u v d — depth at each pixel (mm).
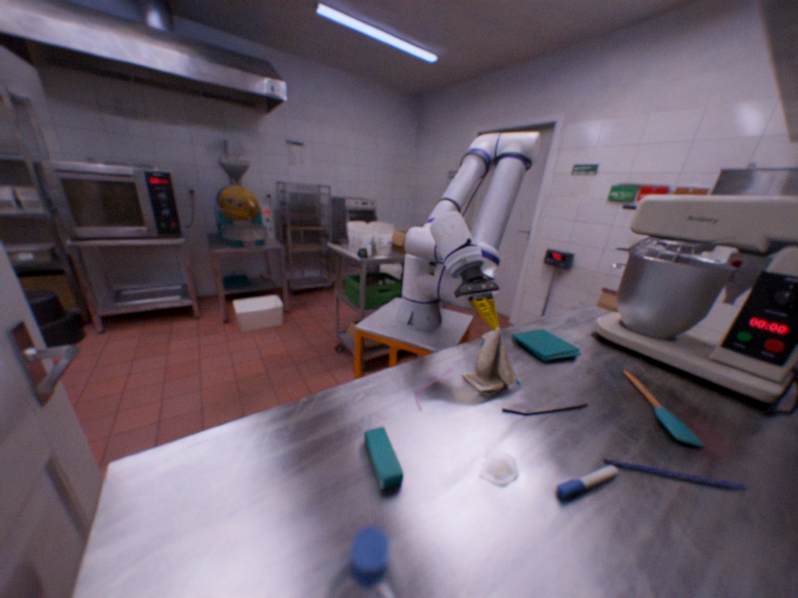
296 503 419
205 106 2736
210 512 398
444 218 768
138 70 2425
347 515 409
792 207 679
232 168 2622
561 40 2319
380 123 3778
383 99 3695
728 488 499
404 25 2296
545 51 2509
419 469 486
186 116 2683
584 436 585
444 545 384
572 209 2543
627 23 2038
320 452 501
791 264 694
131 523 379
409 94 3874
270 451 495
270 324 2686
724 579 373
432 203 4037
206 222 3045
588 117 2350
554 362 848
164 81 2533
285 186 2975
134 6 2300
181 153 2749
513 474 491
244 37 2717
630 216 2209
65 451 529
